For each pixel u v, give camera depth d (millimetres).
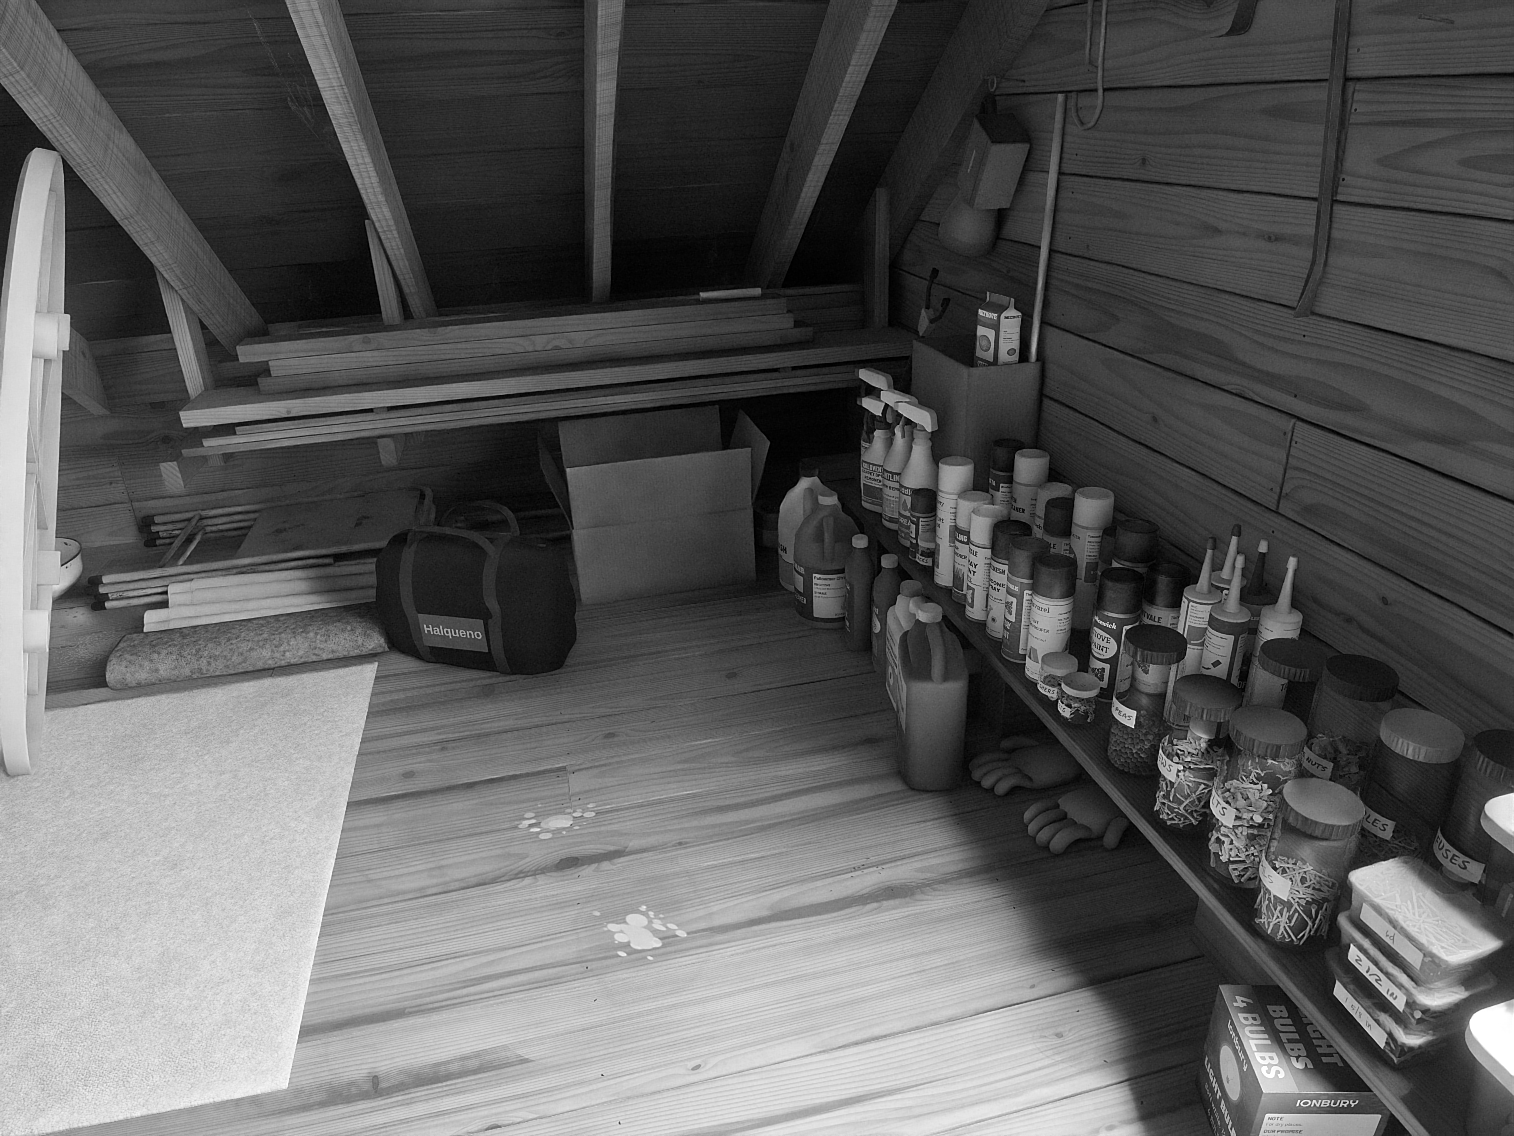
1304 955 1041
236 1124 1128
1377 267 1119
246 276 2423
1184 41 1382
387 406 2172
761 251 2624
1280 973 1027
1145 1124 1091
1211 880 1151
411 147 2048
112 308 2449
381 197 1931
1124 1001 1248
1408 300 1084
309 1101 1156
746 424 2491
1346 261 1162
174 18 1594
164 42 1640
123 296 2404
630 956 1352
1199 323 1444
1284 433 1304
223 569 2449
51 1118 1129
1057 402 1885
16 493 1290
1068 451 1865
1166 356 1532
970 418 1903
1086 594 1682
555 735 1850
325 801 1679
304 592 2388
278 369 2156
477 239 2450
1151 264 1536
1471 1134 843
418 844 1579
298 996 1295
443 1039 1234
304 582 2394
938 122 2109
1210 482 1471
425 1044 1228
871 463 2208
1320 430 1243
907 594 1836
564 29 1792
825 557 2113
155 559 2701
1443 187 1019
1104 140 1609
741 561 2387
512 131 2057
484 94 1928
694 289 2926
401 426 2221
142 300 2440
